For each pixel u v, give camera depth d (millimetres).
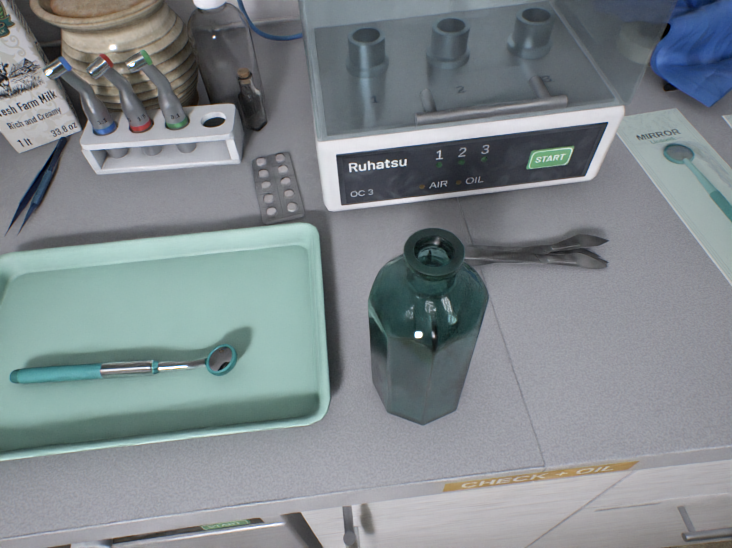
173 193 502
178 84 527
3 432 364
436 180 435
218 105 521
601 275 416
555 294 407
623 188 471
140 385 379
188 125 504
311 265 434
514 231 448
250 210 482
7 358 399
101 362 392
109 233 475
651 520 698
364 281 426
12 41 474
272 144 538
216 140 497
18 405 375
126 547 465
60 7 472
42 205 502
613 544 880
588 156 432
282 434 352
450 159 418
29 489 341
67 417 367
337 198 442
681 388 356
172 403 369
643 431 340
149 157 527
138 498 333
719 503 636
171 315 414
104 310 421
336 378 375
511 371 370
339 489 329
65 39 491
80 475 344
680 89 534
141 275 441
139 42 485
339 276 430
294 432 353
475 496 469
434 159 416
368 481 331
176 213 485
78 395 377
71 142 558
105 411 368
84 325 413
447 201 475
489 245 441
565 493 499
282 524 467
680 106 535
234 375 379
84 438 357
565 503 540
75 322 416
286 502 330
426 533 602
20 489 341
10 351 403
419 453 339
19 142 539
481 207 468
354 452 342
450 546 707
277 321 405
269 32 674
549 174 444
